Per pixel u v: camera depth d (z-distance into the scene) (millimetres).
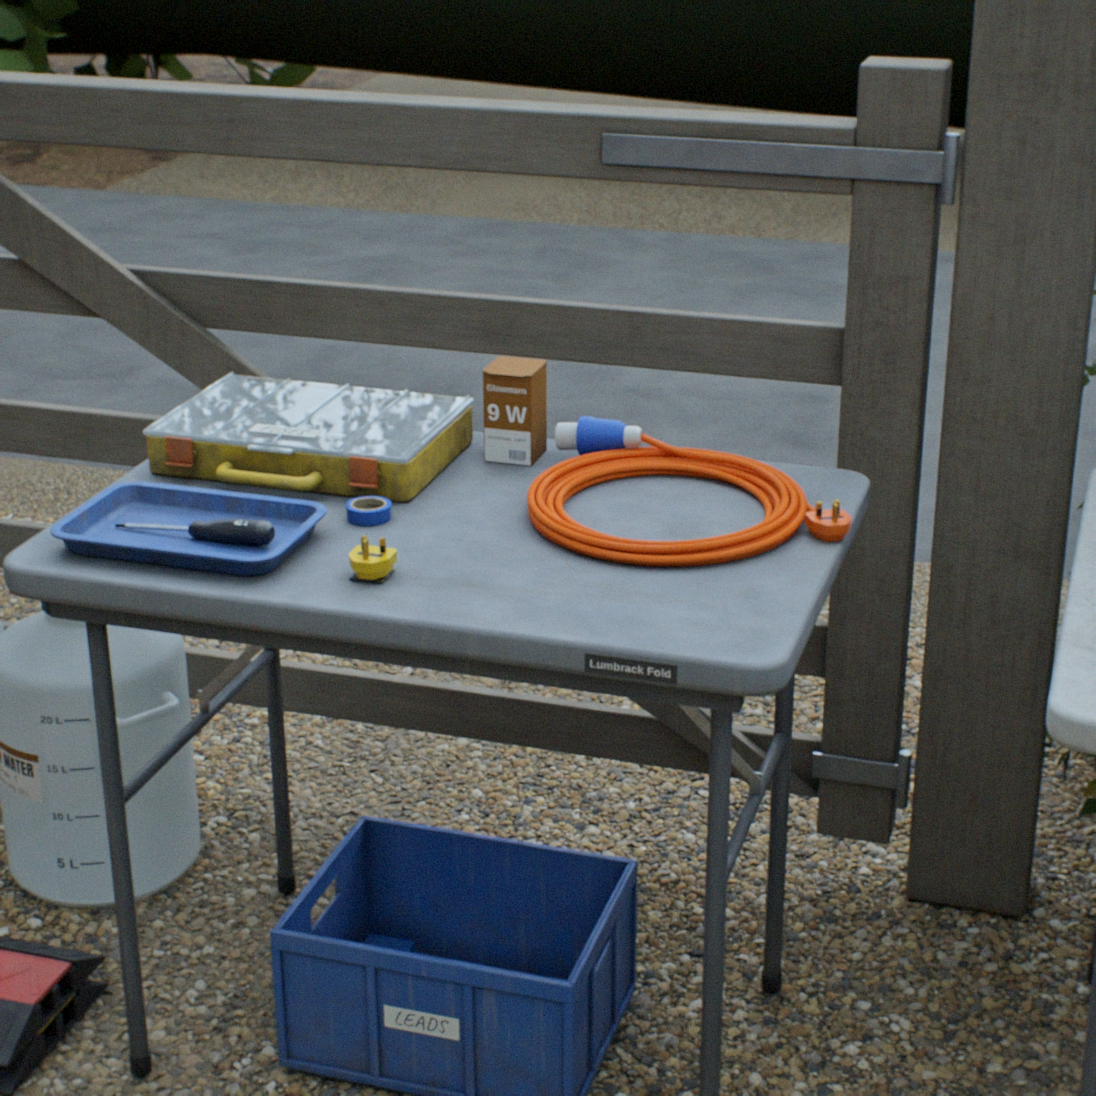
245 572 2194
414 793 3233
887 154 2533
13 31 8455
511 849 2668
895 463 2692
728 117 2606
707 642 2043
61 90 2864
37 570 2224
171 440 2462
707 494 2435
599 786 3257
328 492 2434
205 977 2760
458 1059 2464
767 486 2410
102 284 2970
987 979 2756
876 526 2735
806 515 2309
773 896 2653
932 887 2906
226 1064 2579
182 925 2883
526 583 2184
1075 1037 2634
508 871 2683
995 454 2629
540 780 3277
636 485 2465
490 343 2835
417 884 2739
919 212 2554
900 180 2541
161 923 2889
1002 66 2441
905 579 2752
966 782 2824
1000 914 2892
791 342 2697
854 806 2911
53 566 2233
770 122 2573
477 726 3089
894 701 2827
